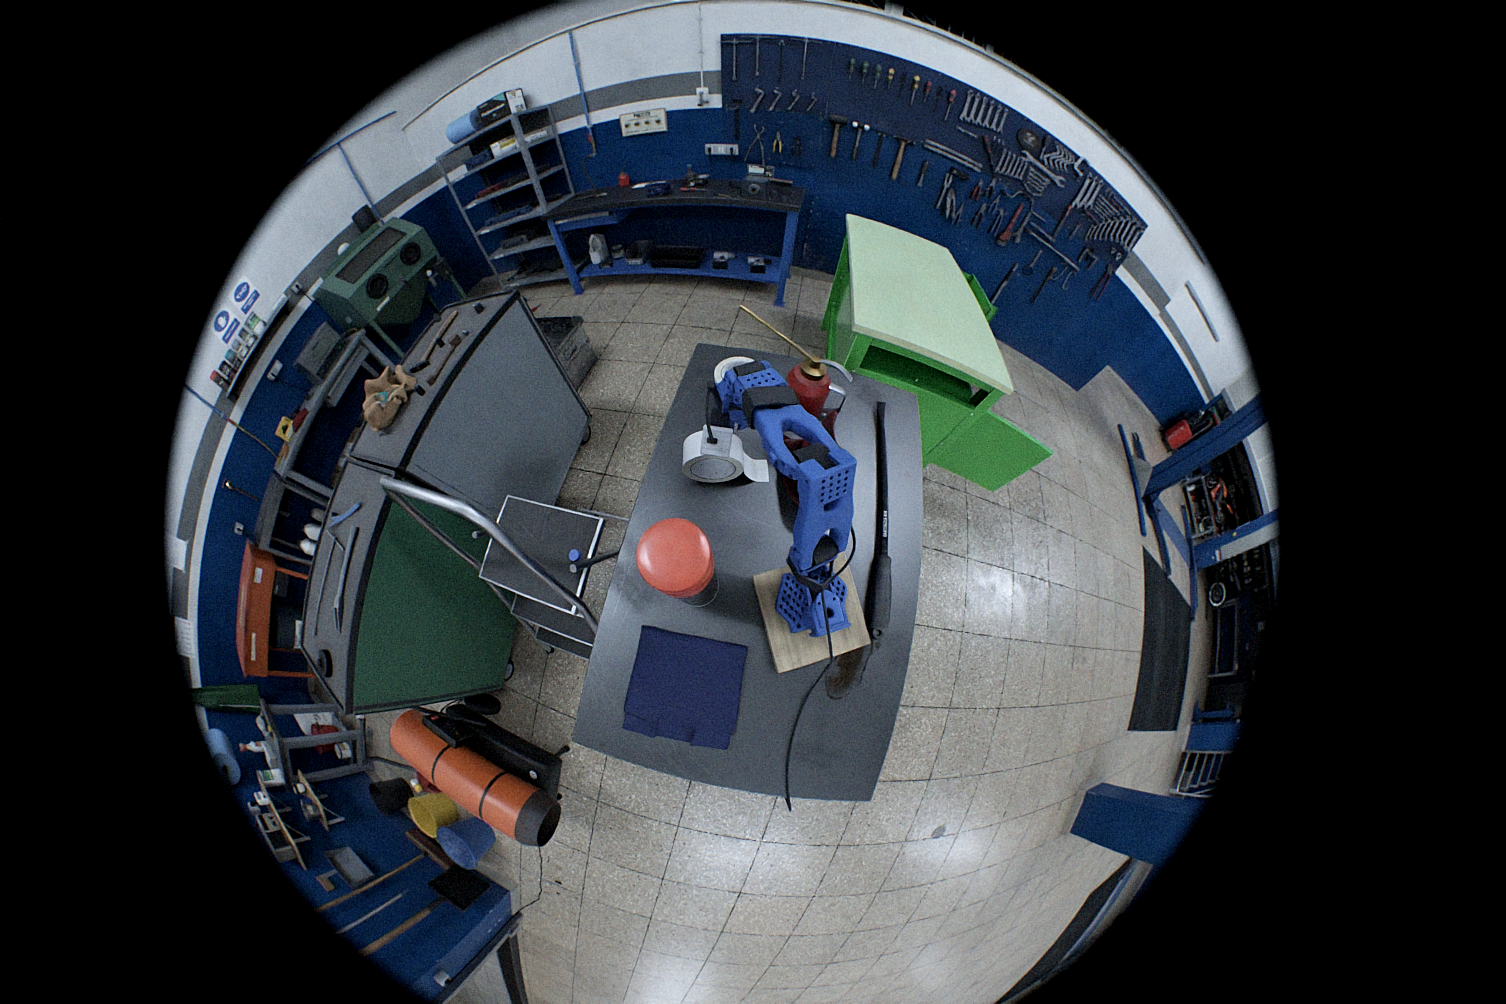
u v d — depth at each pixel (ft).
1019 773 3.337
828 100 1.992
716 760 1.334
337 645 1.350
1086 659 3.840
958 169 2.416
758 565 1.609
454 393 2.144
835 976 1.935
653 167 4.213
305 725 2.169
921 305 2.621
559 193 4.518
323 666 1.196
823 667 1.459
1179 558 4.184
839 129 2.626
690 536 0.851
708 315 6.228
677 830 3.494
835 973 1.988
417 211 3.287
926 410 3.189
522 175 3.380
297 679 2.970
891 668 1.442
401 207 2.672
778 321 6.155
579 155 3.657
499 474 3.104
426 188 2.923
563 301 6.698
